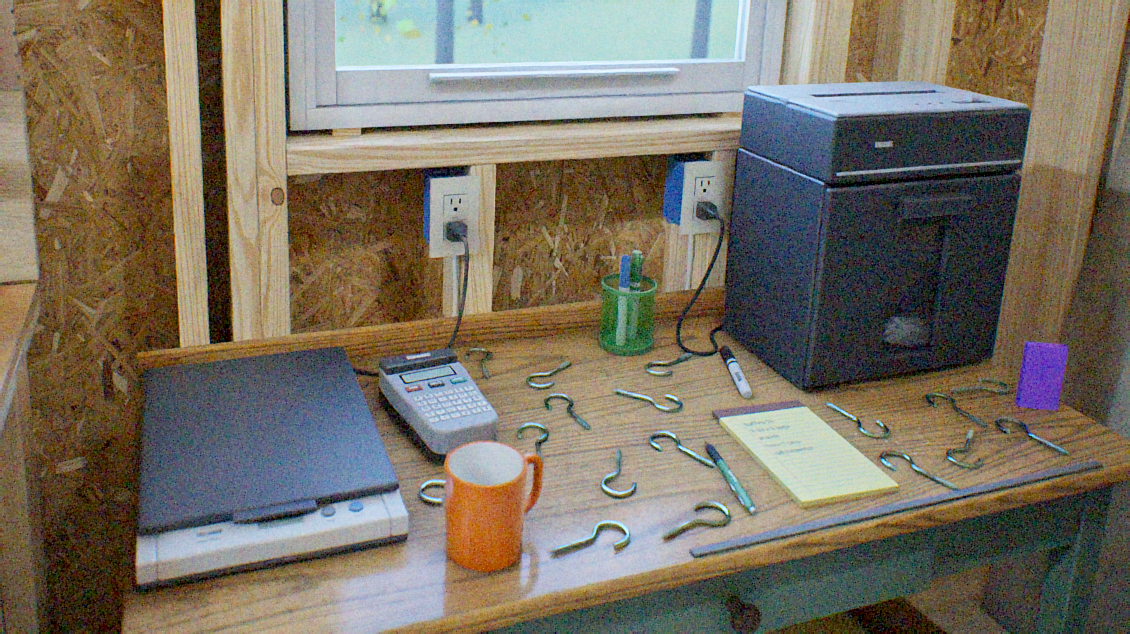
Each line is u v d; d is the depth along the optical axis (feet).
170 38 3.819
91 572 4.698
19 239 3.741
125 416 4.577
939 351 4.362
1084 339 5.866
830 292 4.059
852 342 4.167
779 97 4.253
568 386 4.168
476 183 4.360
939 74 5.208
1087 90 5.735
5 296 3.641
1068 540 3.856
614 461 3.595
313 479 3.162
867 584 3.423
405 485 3.401
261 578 2.900
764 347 4.428
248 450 3.321
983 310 4.398
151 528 2.904
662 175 5.294
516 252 5.093
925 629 4.571
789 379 4.256
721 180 4.815
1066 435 3.888
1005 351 6.403
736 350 4.578
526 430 3.795
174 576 2.839
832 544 3.222
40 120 4.150
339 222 4.719
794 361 4.213
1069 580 3.907
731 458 3.641
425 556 3.024
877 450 3.730
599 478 3.482
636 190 5.259
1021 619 6.060
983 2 5.789
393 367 3.919
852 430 3.874
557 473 3.505
